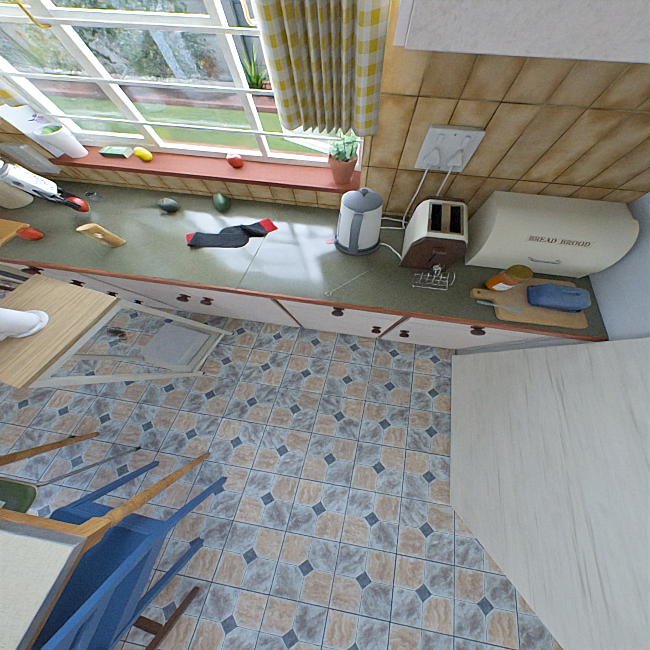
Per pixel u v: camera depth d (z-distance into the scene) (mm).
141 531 779
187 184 895
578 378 670
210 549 1065
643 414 513
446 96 496
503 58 426
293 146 2680
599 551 532
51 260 780
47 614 584
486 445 979
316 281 743
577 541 578
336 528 1100
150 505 1138
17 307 727
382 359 1485
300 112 522
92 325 712
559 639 567
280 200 907
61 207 904
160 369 1450
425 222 621
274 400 1367
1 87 585
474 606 984
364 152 652
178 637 942
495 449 923
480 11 236
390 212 880
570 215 633
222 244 813
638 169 586
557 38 246
